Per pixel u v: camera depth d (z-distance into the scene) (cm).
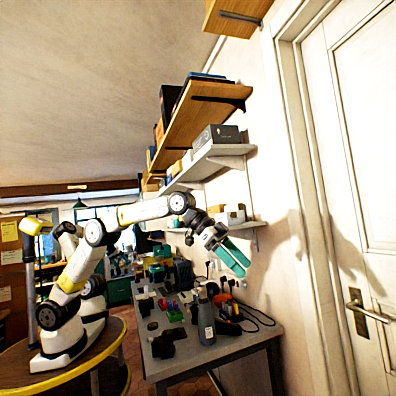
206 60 139.3
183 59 135.8
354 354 76.3
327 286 78.0
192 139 151.4
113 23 106.4
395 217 61.8
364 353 73.0
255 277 112.4
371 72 64.4
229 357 86.8
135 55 127.6
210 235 57.8
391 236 63.1
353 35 68.8
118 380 104.0
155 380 74.3
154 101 177.7
